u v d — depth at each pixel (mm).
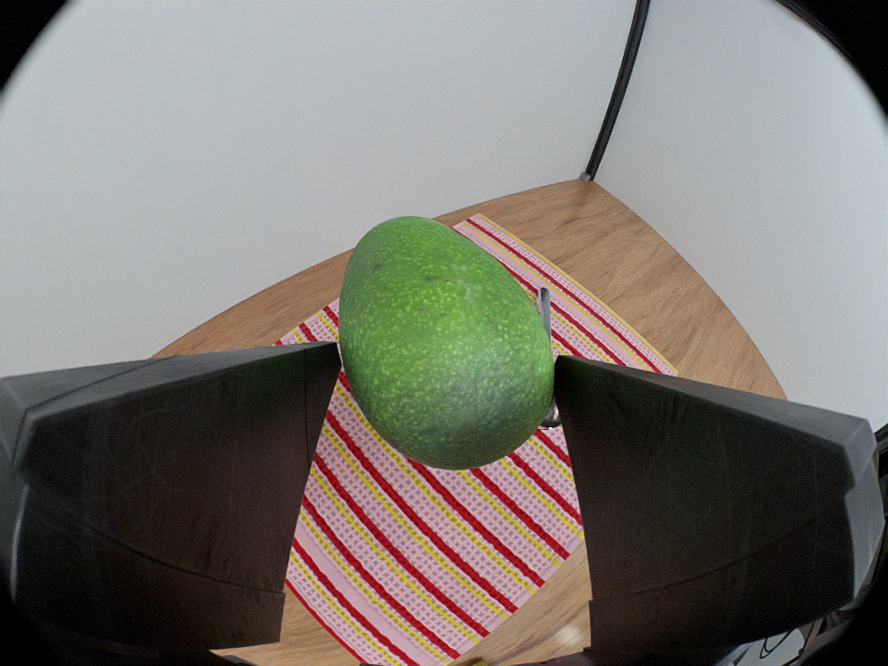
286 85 211
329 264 432
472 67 291
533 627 207
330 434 306
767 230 295
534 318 85
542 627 207
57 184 94
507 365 75
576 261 460
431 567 242
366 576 233
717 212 383
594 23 264
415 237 95
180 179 214
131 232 208
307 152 289
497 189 516
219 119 196
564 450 306
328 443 301
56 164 79
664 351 381
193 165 214
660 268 475
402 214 451
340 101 259
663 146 414
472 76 304
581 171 598
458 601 224
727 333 409
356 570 236
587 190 588
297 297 399
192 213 253
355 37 201
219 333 364
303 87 223
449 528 264
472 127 378
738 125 245
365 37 205
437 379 73
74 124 72
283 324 376
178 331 348
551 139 471
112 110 101
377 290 84
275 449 55
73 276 170
